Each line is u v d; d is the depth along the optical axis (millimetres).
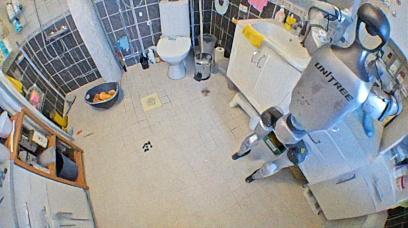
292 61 671
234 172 1183
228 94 1654
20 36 691
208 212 1007
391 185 246
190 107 1548
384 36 109
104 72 1500
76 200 786
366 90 217
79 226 656
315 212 907
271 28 977
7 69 554
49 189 576
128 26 1477
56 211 538
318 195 854
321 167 704
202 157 1258
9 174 297
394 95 187
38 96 877
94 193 1036
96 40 1196
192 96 1630
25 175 425
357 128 441
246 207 1020
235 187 1113
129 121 1448
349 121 465
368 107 228
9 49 508
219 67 1686
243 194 1079
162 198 1062
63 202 643
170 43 1474
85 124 1415
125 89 1694
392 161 308
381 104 190
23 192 356
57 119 1235
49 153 747
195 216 990
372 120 465
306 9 735
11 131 478
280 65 776
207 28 2003
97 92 1531
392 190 229
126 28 1455
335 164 605
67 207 655
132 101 1592
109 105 1468
